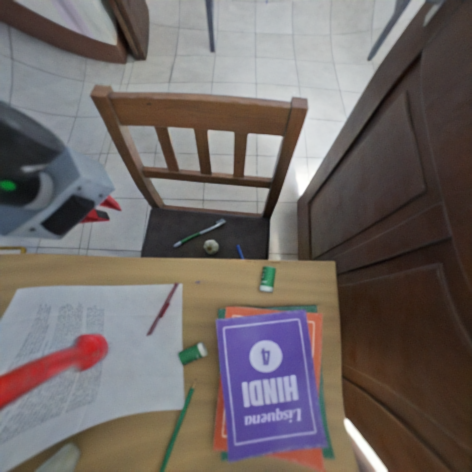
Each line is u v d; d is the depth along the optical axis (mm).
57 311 460
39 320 455
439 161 376
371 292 577
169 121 514
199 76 1638
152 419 413
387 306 504
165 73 1641
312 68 1709
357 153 689
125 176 1384
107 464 402
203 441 407
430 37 450
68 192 310
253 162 1440
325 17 1873
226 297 484
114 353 442
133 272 492
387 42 1803
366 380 557
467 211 330
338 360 455
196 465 400
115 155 1424
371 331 555
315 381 411
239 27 1820
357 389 572
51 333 448
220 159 1438
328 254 888
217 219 850
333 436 417
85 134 1466
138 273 492
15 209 315
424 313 395
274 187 688
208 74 1646
